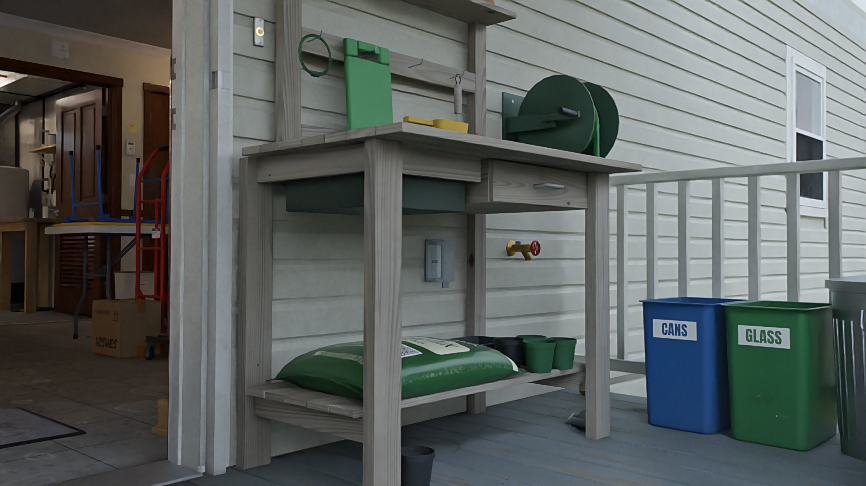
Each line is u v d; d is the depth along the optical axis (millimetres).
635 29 3774
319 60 2310
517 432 2468
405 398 1873
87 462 2112
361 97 2286
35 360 4090
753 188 2741
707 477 1985
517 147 1914
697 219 4272
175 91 2119
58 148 7290
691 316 2472
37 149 7699
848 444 2216
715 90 4443
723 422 2510
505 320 2984
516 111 3024
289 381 2021
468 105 2777
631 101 3721
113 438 2380
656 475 1998
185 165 2075
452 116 2753
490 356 2097
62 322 6284
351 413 1742
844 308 2207
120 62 6724
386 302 1720
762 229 4959
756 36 4912
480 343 2663
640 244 3769
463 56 2802
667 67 4015
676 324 2507
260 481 1931
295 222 2251
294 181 2001
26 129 8511
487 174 2059
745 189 4765
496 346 2367
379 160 1709
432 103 2688
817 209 5709
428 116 2660
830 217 2568
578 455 2188
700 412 2457
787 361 2274
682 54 4132
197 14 2044
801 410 2253
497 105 2946
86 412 2766
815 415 2300
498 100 2951
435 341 2095
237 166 2097
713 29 4429
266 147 1956
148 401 2965
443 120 1840
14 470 2040
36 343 4847
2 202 7815
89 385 3323
